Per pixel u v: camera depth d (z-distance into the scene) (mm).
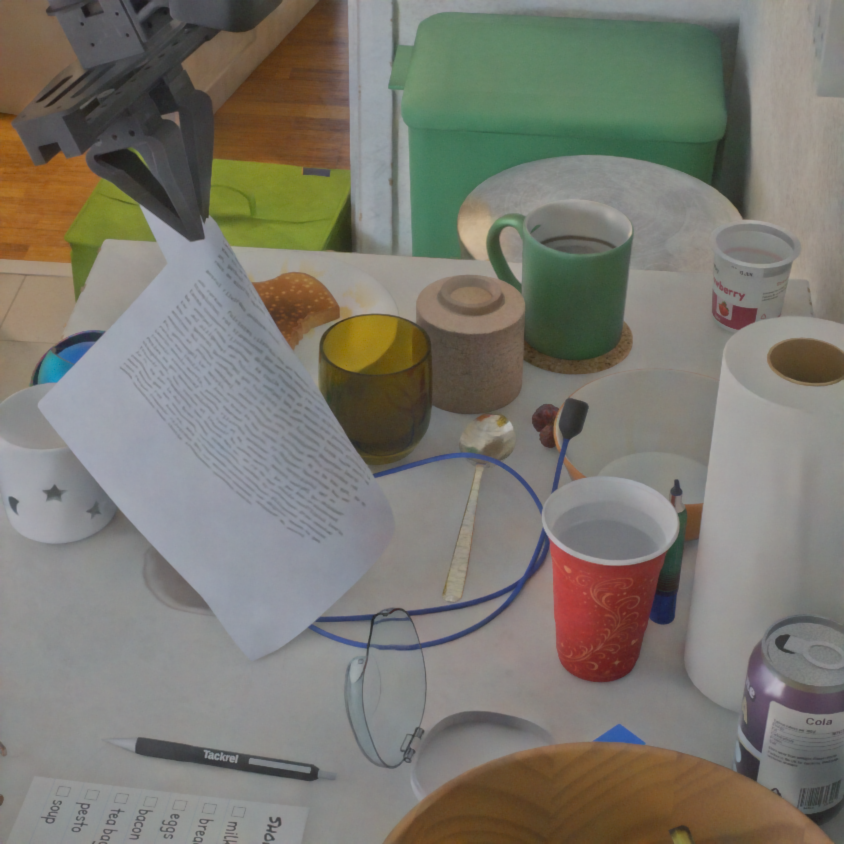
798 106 1794
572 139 2210
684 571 1200
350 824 1027
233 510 1110
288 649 1138
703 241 1913
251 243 2665
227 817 1029
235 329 1045
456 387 1322
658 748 948
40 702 1100
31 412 1206
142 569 1197
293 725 1087
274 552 1123
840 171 1495
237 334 1046
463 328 1297
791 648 980
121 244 1520
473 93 2232
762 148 2098
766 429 975
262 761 1050
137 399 1096
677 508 1108
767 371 988
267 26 3479
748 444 989
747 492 1006
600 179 2007
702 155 2217
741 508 1014
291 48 3541
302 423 1077
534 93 2233
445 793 925
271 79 3434
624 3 2489
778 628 997
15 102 3288
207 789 1046
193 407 1077
